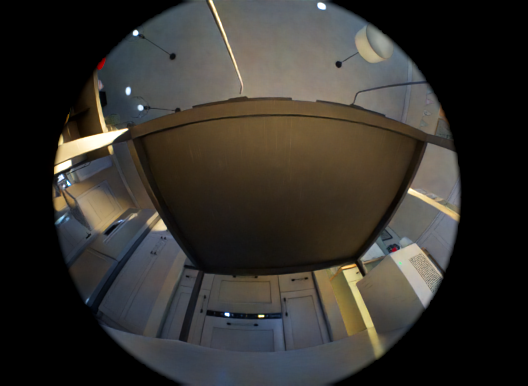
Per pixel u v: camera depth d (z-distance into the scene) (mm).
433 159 1077
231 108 312
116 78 1151
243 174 471
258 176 475
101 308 496
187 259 1226
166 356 156
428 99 852
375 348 126
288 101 300
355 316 778
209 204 548
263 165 452
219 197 528
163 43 1026
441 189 963
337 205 555
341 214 588
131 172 2285
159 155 418
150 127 322
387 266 305
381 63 1087
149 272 1019
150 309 696
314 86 1530
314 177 476
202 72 1411
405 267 245
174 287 909
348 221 620
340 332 556
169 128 353
